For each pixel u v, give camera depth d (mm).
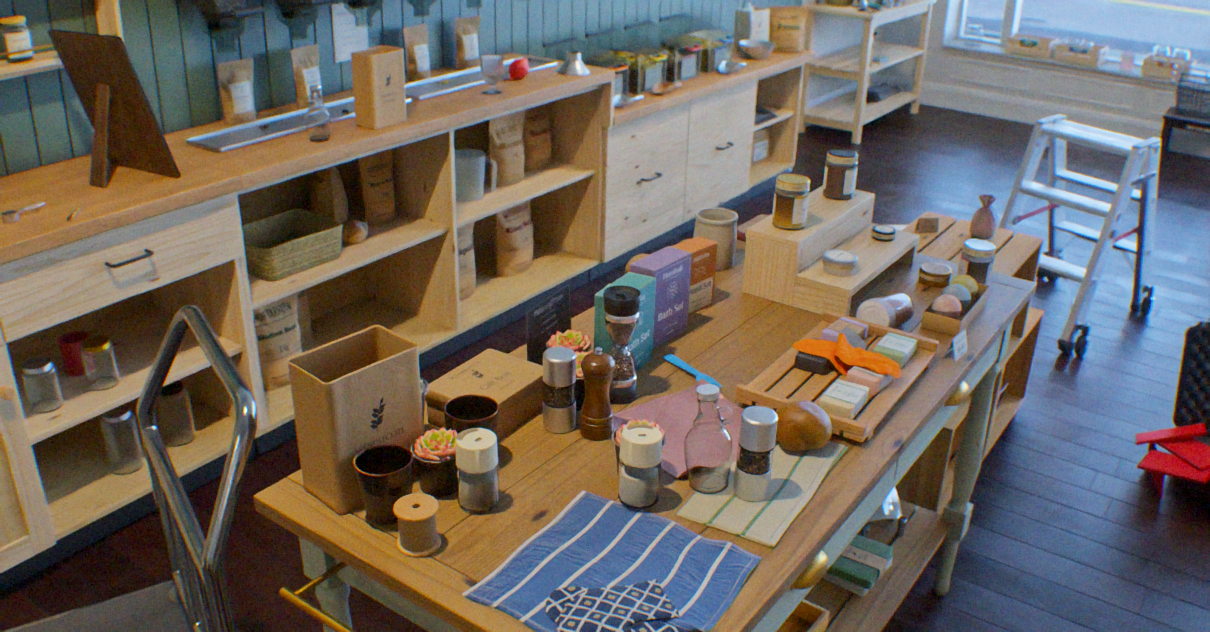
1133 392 3550
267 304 3146
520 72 3660
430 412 1648
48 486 2697
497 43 4064
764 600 1290
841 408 1645
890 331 1919
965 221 3042
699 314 2059
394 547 1370
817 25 6531
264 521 2788
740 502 1476
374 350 1514
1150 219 3923
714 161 4786
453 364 3642
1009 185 5718
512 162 3840
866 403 1717
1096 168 6099
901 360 1807
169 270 2569
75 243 2335
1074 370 3694
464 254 3788
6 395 2254
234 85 3043
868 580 2193
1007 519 2863
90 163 2721
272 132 3001
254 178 2674
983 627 2459
